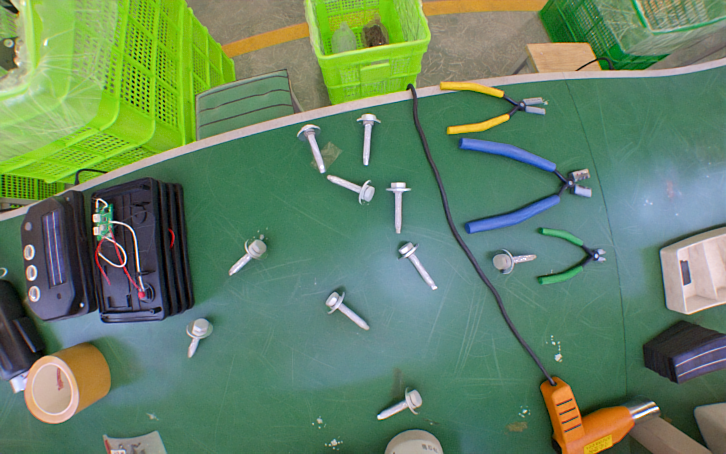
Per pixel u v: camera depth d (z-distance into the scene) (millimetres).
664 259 270
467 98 299
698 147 289
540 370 274
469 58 1085
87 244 259
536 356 268
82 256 249
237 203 295
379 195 293
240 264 277
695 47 1078
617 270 281
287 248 291
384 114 299
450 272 285
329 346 282
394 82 879
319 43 779
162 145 601
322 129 300
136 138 528
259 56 1106
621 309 276
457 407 274
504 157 293
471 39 1092
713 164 287
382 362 280
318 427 275
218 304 288
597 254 274
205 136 583
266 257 290
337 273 288
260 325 285
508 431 269
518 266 284
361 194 263
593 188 288
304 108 1081
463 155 294
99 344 286
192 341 270
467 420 272
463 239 287
